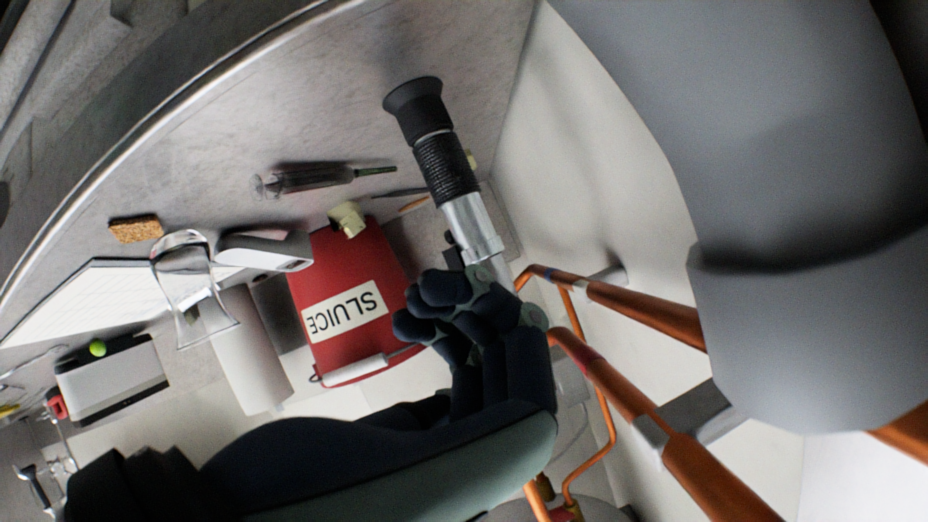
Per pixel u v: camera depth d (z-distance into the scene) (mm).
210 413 771
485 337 136
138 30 164
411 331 133
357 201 444
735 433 150
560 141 264
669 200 154
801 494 89
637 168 171
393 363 480
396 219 708
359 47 148
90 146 115
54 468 784
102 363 443
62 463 773
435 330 140
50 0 139
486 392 124
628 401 149
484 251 211
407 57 174
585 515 462
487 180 696
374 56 161
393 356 482
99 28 140
